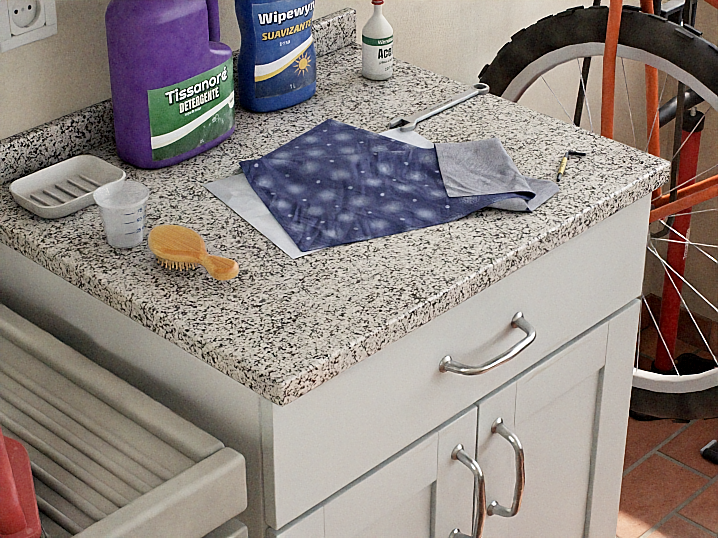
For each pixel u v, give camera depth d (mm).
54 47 1929
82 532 1467
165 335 1681
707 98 2224
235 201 1886
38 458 1605
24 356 1743
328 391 1660
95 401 1670
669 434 2993
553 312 1939
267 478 1656
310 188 1909
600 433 2145
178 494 1516
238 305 1689
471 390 1866
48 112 1958
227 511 1575
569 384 2034
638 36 2252
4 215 1858
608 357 2084
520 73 2449
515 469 1938
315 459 1687
